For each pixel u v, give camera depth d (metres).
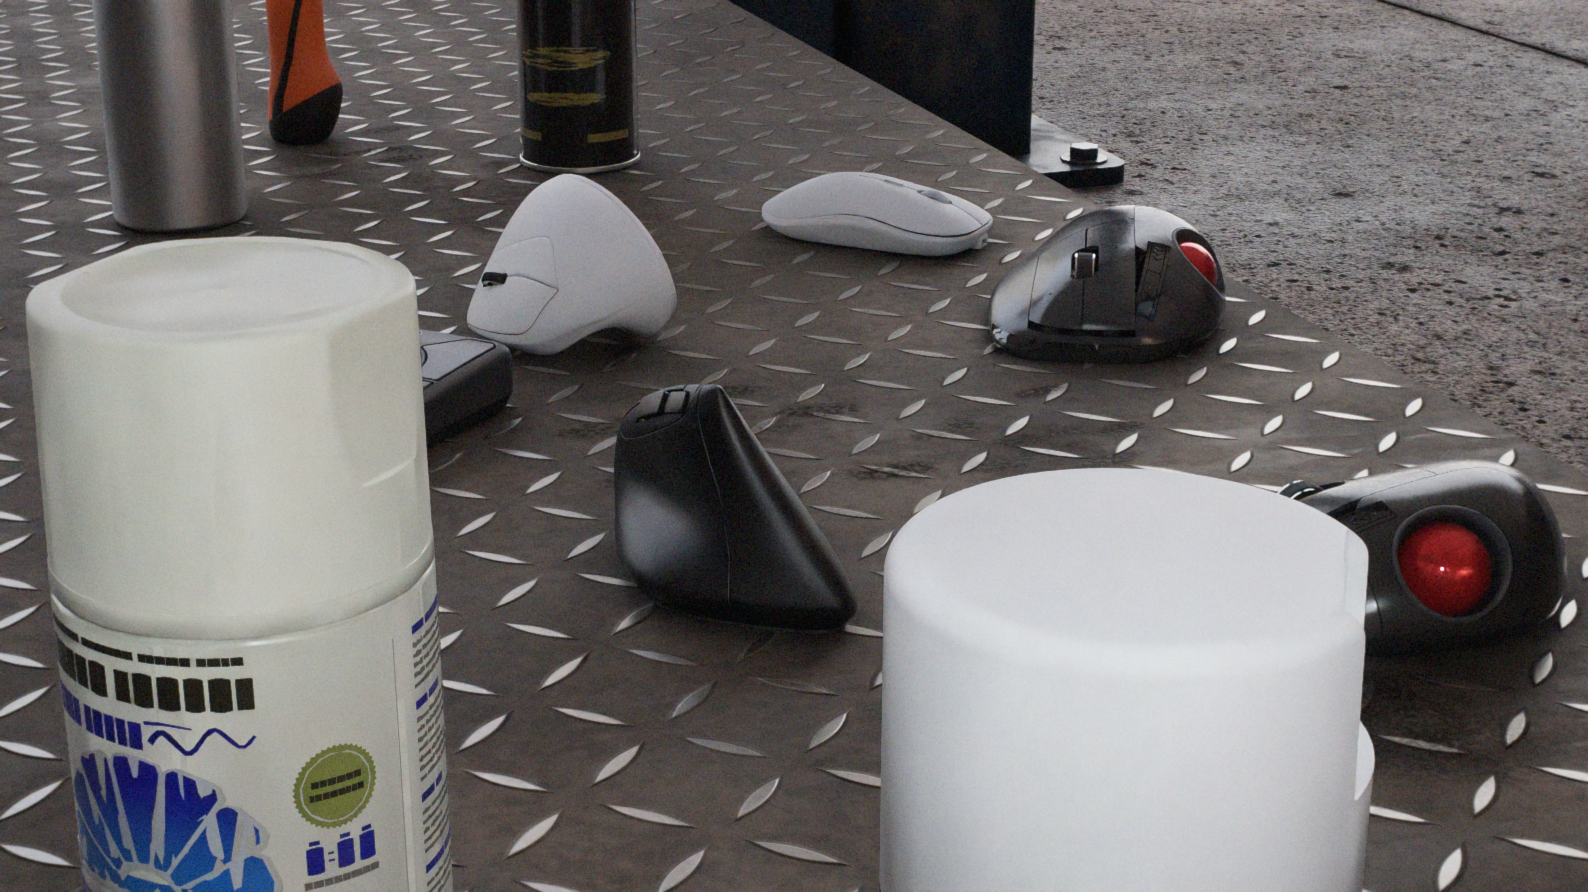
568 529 0.841
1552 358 1.557
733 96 1.499
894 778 0.317
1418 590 0.742
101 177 1.310
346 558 0.400
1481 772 0.674
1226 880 0.297
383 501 0.404
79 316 0.391
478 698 0.719
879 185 1.179
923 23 1.944
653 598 0.775
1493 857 0.631
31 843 0.639
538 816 0.652
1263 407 0.960
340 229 1.210
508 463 0.901
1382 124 2.183
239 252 0.427
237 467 0.386
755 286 1.116
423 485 0.418
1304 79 2.366
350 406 0.395
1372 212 1.897
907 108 1.467
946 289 1.112
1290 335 1.047
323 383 0.388
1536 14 2.689
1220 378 0.993
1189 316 1.018
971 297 1.100
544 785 0.669
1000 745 0.297
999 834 0.301
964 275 1.133
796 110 1.462
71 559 0.400
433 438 0.912
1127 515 0.327
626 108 1.316
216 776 0.403
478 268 1.145
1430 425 0.940
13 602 0.785
